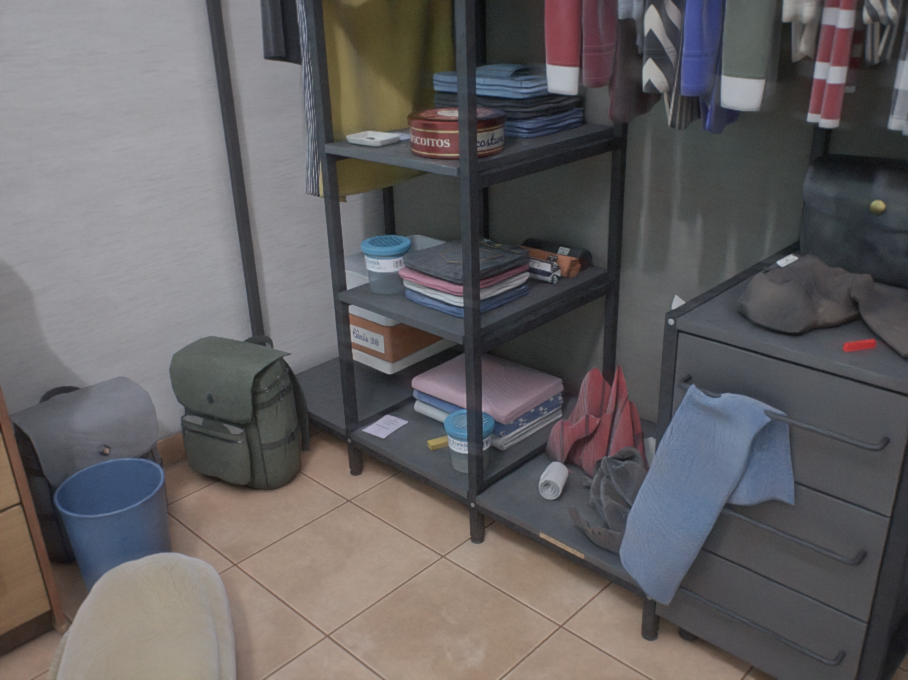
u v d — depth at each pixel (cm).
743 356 126.7
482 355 223.3
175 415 220.6
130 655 134.7
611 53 133.3
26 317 186.2
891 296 129.2
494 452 198.8
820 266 131.4
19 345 186.7
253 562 184.6
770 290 128.3
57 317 191.3
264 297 231.5
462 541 189.3
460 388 206.1
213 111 206.0
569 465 192.8
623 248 199.0
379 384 233.1
